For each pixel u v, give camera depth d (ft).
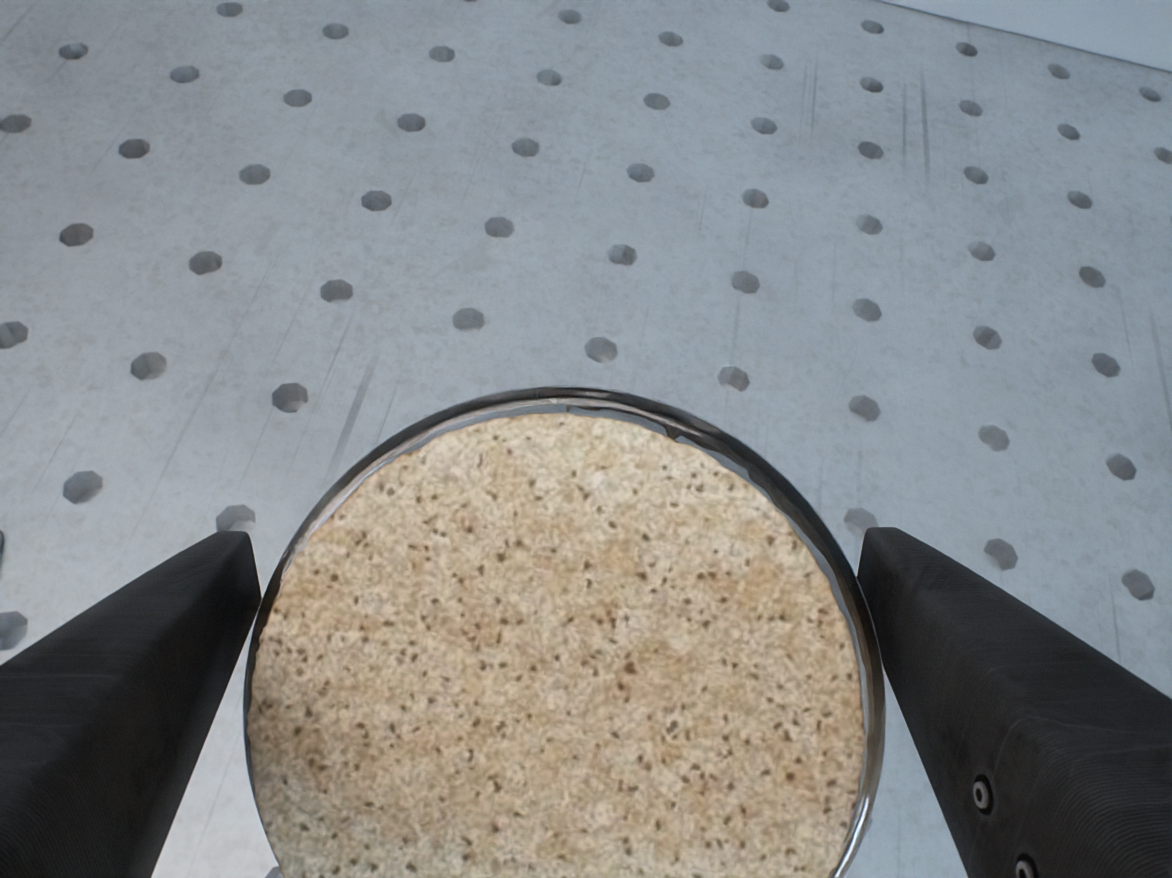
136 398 1.012
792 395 1.124
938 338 1.202
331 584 0.332
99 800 0.249
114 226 1.132
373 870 0.320
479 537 0.331
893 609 0.351
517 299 1.149
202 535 0.939
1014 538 1.057
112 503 0.945
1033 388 1.178
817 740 0.317
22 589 0.888
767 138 1.366
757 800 0.316
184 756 0.307
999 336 1.219
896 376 1.159
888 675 0.357
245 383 1.039
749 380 1.128
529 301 1.149
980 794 0.273
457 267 1.164
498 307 1.139
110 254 1.109
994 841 0.267
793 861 0.313
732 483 0.329
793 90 1.433
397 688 0.326
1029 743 0.250
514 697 0.324
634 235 1.230
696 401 1.102
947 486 1.083
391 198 1.211
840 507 1.050
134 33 1.321
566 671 0.324
